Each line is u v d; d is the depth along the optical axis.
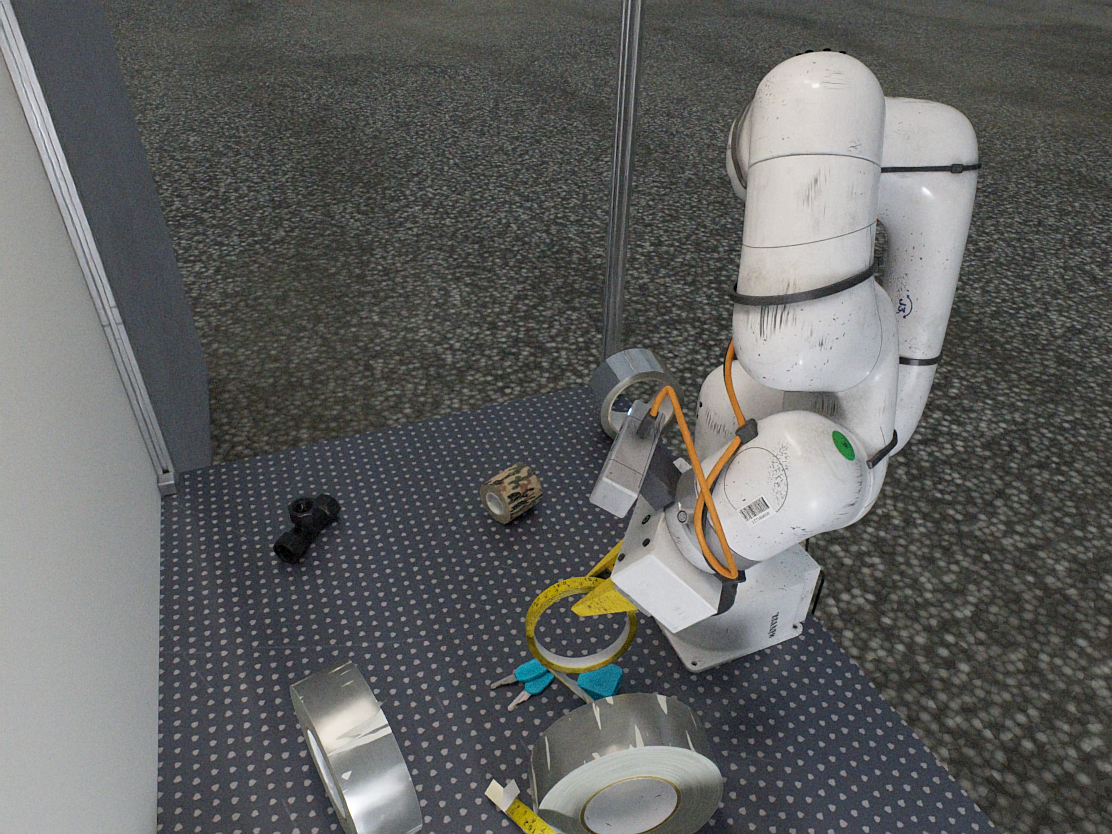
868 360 0.470
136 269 1.648
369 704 0.521
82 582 0.534
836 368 0.452
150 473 0.853
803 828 0.593
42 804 0.391
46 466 0.513
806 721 0.668
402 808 0.512
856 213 0.439
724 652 0.718
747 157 0.530
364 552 0.820
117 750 0.528
